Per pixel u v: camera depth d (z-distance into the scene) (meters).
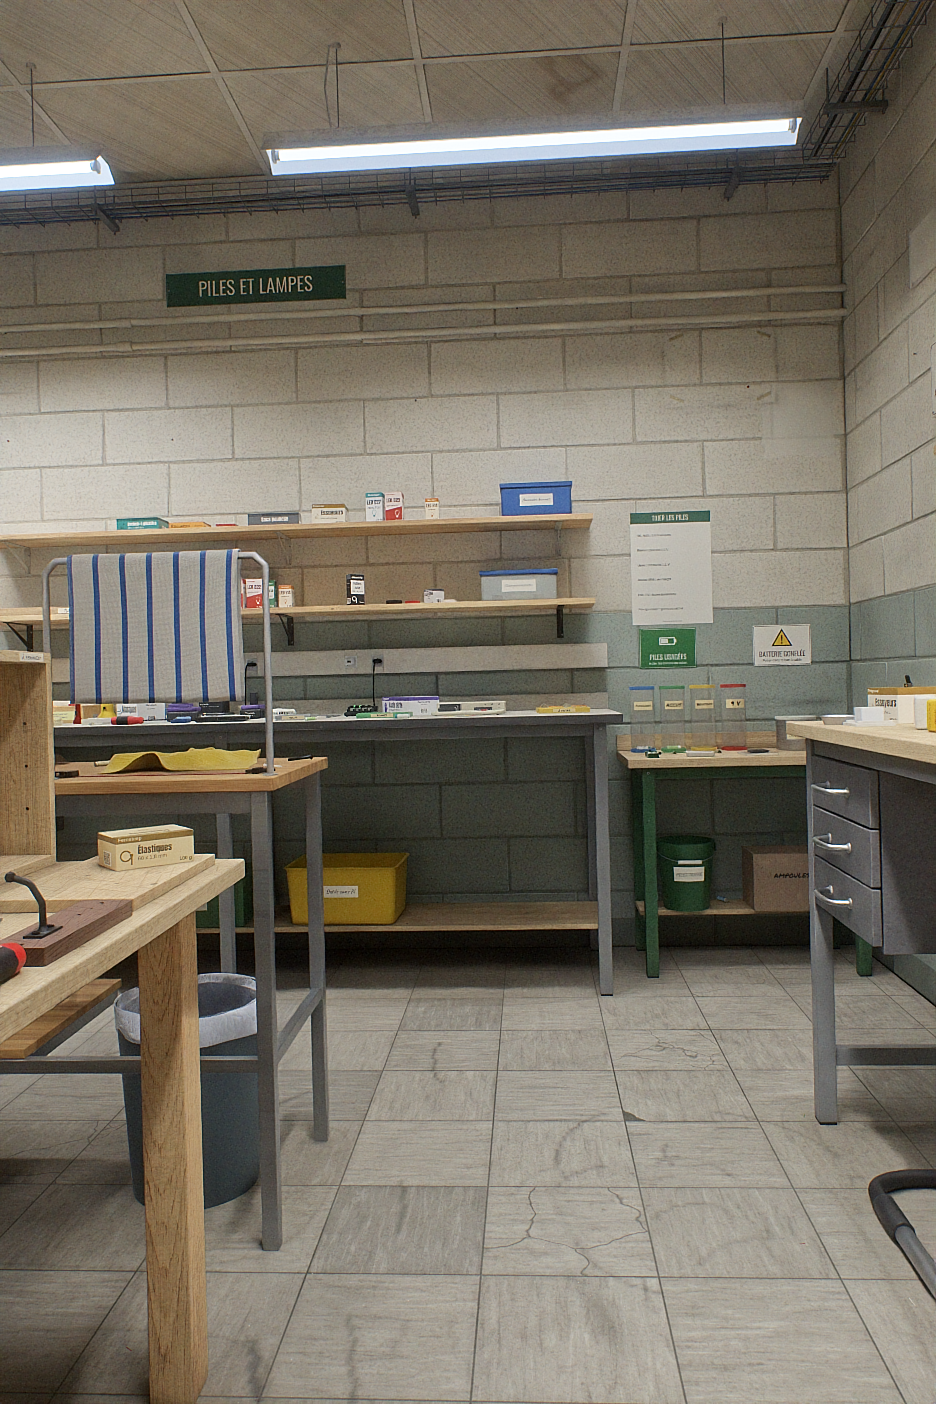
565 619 3.782
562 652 3.728
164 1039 1.408
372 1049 2.778
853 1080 2.481
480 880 3.808
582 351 3.772
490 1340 1.536
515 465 3.790
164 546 3.877
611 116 2.878
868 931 1.877
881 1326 1.545
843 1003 3.063
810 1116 2.285
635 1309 1.602
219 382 3.859
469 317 3.798
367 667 3.773
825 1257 1.731
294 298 3.834
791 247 3.722
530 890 3.798
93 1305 1.649
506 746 3.802
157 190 3.789
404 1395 1.422
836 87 3.088
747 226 3.731
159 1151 1.409
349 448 3.830
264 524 3.700
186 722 3.323
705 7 2.834
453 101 3.259
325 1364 1.491
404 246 3.812
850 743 1.860
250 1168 2.020
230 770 1.949
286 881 3.855
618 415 3.765
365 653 3.774
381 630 3.826
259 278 3.842
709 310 3.742
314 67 3.058
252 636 3.857
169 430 3.873
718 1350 1.499
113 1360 1.512
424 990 3.301
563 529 3.781
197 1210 1.441
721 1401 1.394
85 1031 2.987
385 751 3.828
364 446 3.829
